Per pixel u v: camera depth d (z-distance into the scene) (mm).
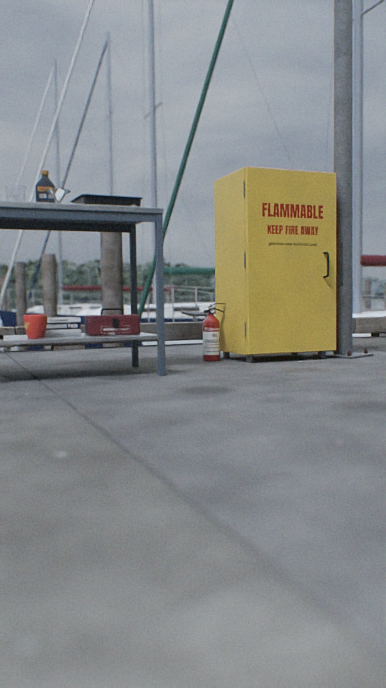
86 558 896
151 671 620
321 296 3754
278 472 1329
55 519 1059
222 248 3867
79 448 1573
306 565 862
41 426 1861
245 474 1317
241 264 3630
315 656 642
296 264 3678
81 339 2941
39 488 1238
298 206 3660
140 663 634
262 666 626
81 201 3114
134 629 700
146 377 3032
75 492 1209
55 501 1156
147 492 1202
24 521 1052
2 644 673
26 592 793
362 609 738
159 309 3068
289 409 2091
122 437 1694
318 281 3740
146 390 2587
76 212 2895
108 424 1878
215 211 3944
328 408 2100
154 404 2231
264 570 848
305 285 3708
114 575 839
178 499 1157
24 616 732
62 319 3145
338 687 590
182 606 751
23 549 932
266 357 4001
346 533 978
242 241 3606
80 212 2902
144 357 4124
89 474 1334
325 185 3721
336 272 3935
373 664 627
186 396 2408
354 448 1533
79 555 907
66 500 1161
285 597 770
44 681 606
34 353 4581
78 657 646
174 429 1791
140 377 3035
